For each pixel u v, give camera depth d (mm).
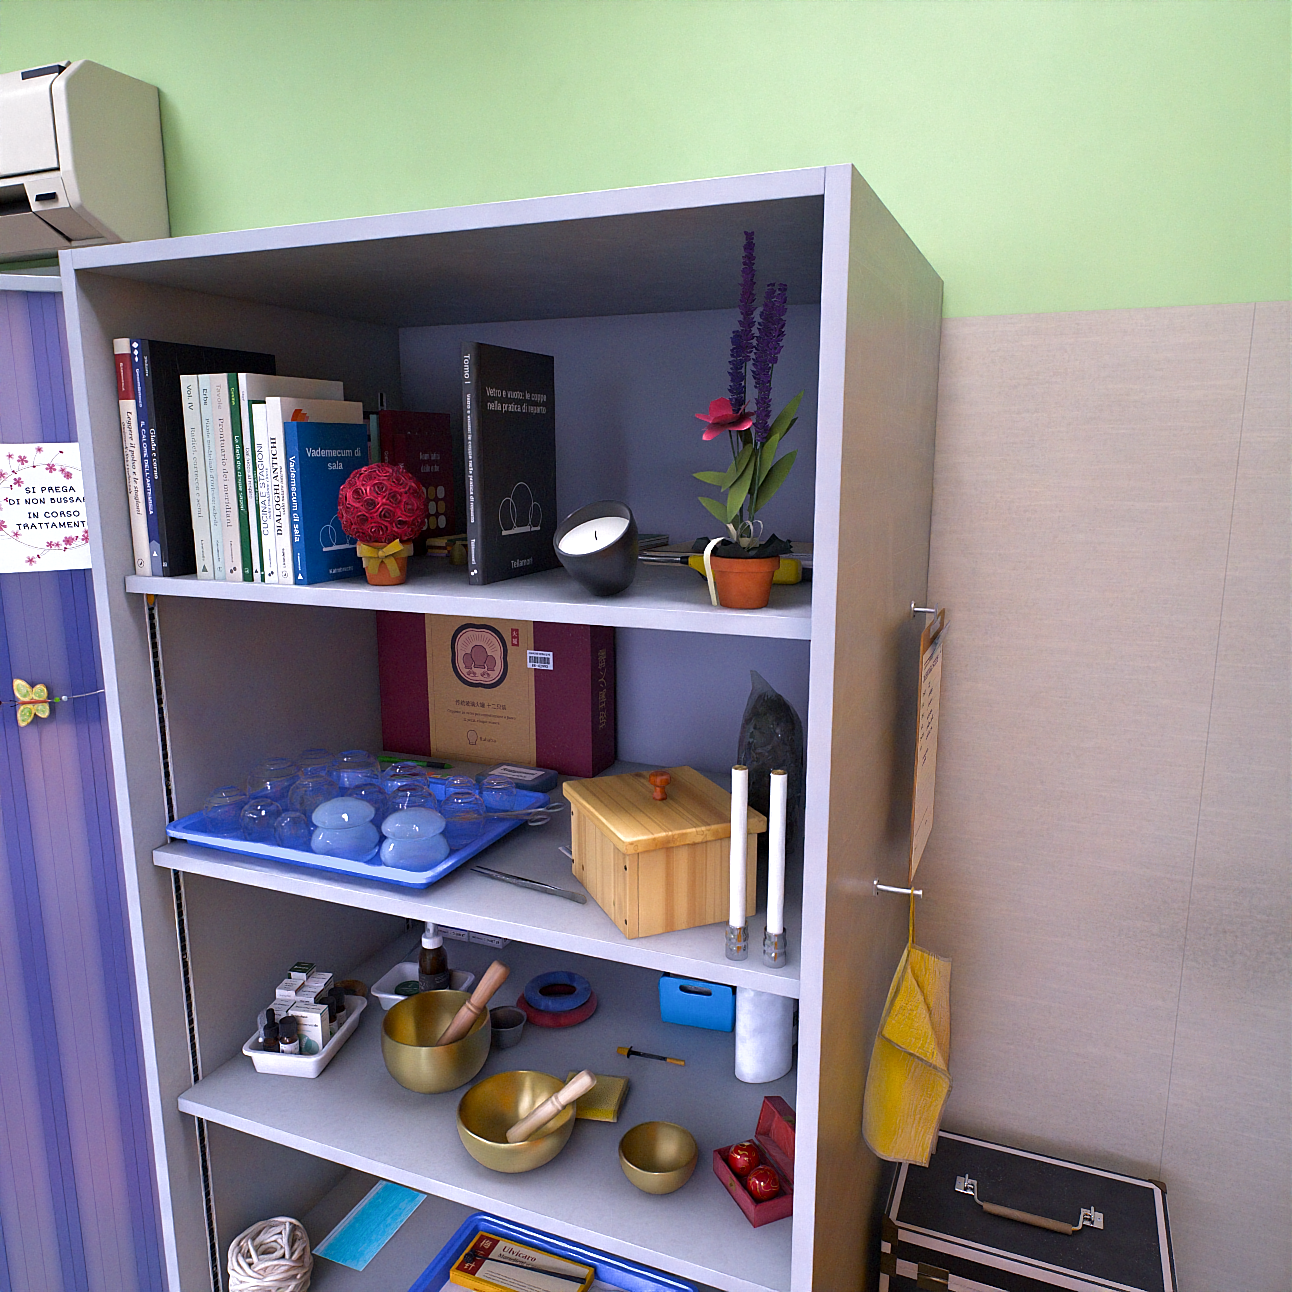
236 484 1184
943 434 1441
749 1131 1326
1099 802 1448
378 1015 1601
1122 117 1291
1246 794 1372
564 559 1033
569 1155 1281
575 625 1578
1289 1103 1421
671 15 1485
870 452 989
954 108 1363
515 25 1580
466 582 1191
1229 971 1420
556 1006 1562
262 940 1534
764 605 997
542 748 1642
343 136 1734
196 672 1378
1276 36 1215
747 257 950
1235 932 1408
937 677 1410
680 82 1497
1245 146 1246
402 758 1725
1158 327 1315
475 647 1658
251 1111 1368
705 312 1519
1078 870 1476
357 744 1710
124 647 1269
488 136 1631
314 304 1452
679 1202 1201
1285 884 1373
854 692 1003
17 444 1658
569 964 1758
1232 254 1271
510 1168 1222
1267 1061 1422
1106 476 1369
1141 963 1465
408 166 1696
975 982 1565
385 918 1820
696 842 1084
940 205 1391
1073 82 1304
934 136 1378
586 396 1618
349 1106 1378
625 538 1021
